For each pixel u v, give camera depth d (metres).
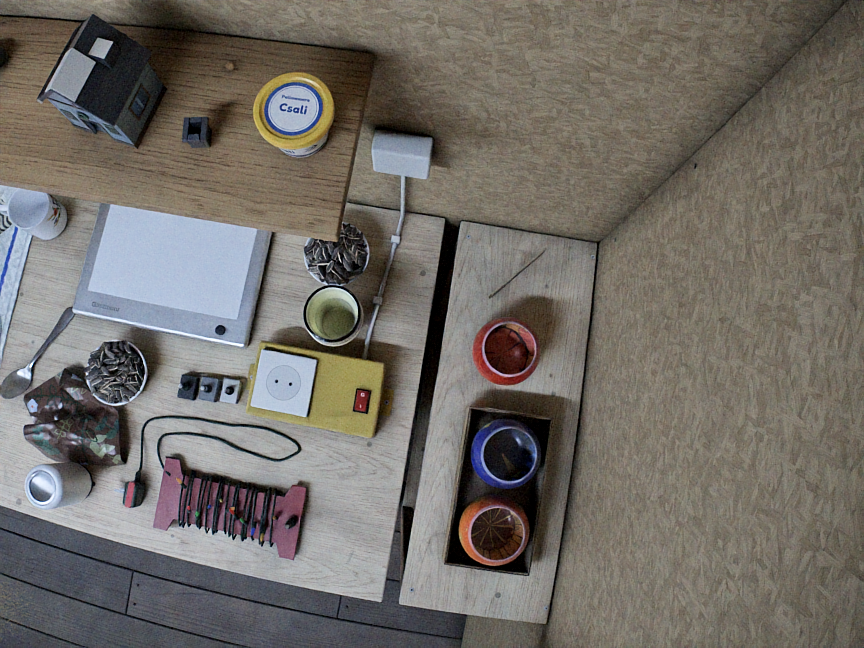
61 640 1.688
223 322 1.018
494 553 0.918
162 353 1.027
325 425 0.945
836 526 0.339
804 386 0.411
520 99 0.664
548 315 1.034
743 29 0.479
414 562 0.937
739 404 0.502
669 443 0.631
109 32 0.530
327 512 0.959
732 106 0.591
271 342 0.982
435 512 0.957
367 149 0.864
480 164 0.846
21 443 0.989
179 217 1.063
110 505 0.963
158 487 0.971
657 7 0.480
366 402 0.947
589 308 1.035
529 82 0.628
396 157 0.786
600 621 0.702
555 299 1.040
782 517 0.401
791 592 0.365
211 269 1.040
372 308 1.042
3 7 0.636
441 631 1.698
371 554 0.941
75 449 0.950
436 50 0.604
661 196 0.789
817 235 0.427
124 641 1.691
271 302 1.047
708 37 0.500
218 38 0.632
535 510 0.922
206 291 1.030
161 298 1.028
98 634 1.696
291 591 1.734
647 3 0.478
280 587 1.737
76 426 0.956
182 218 1.063
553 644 0.859
